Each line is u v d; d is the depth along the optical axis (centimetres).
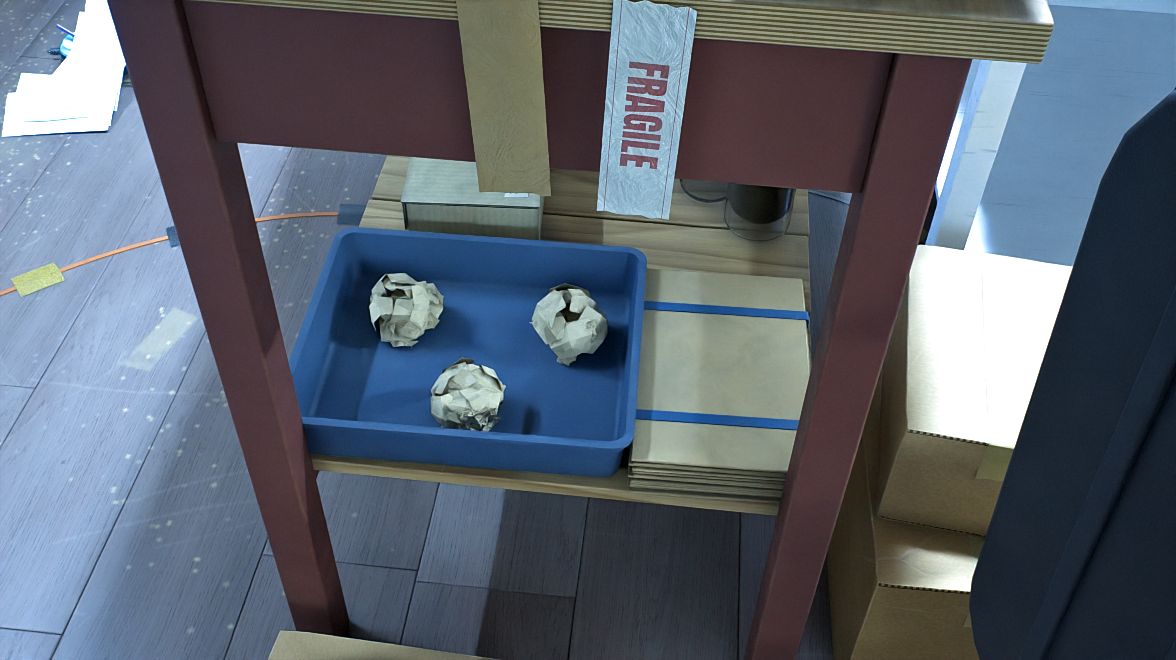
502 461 111.8
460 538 142.4
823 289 175.0
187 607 135.0
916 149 75.1
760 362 117.5
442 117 78.5
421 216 132.2
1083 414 47.8
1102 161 160.6
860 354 88.7
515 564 140.0
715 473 109.1
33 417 154.4
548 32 73.0
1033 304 119.9
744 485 109.9
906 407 109.8
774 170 78.7
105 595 135.9
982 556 60.5
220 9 74.4
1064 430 49.5
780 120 75.8
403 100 77.9
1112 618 50.8
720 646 132.8
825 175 78.5
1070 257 146.3
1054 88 173.0
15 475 147.7
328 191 188.9
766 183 79.5
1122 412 44.7
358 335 125.5
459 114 78.2
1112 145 163.2
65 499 145.3
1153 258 40.8
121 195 187.1
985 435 107.5
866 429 125.9
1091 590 51.7
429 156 81.0
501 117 73.1
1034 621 56.7
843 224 185.8
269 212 184.9
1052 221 151.2
